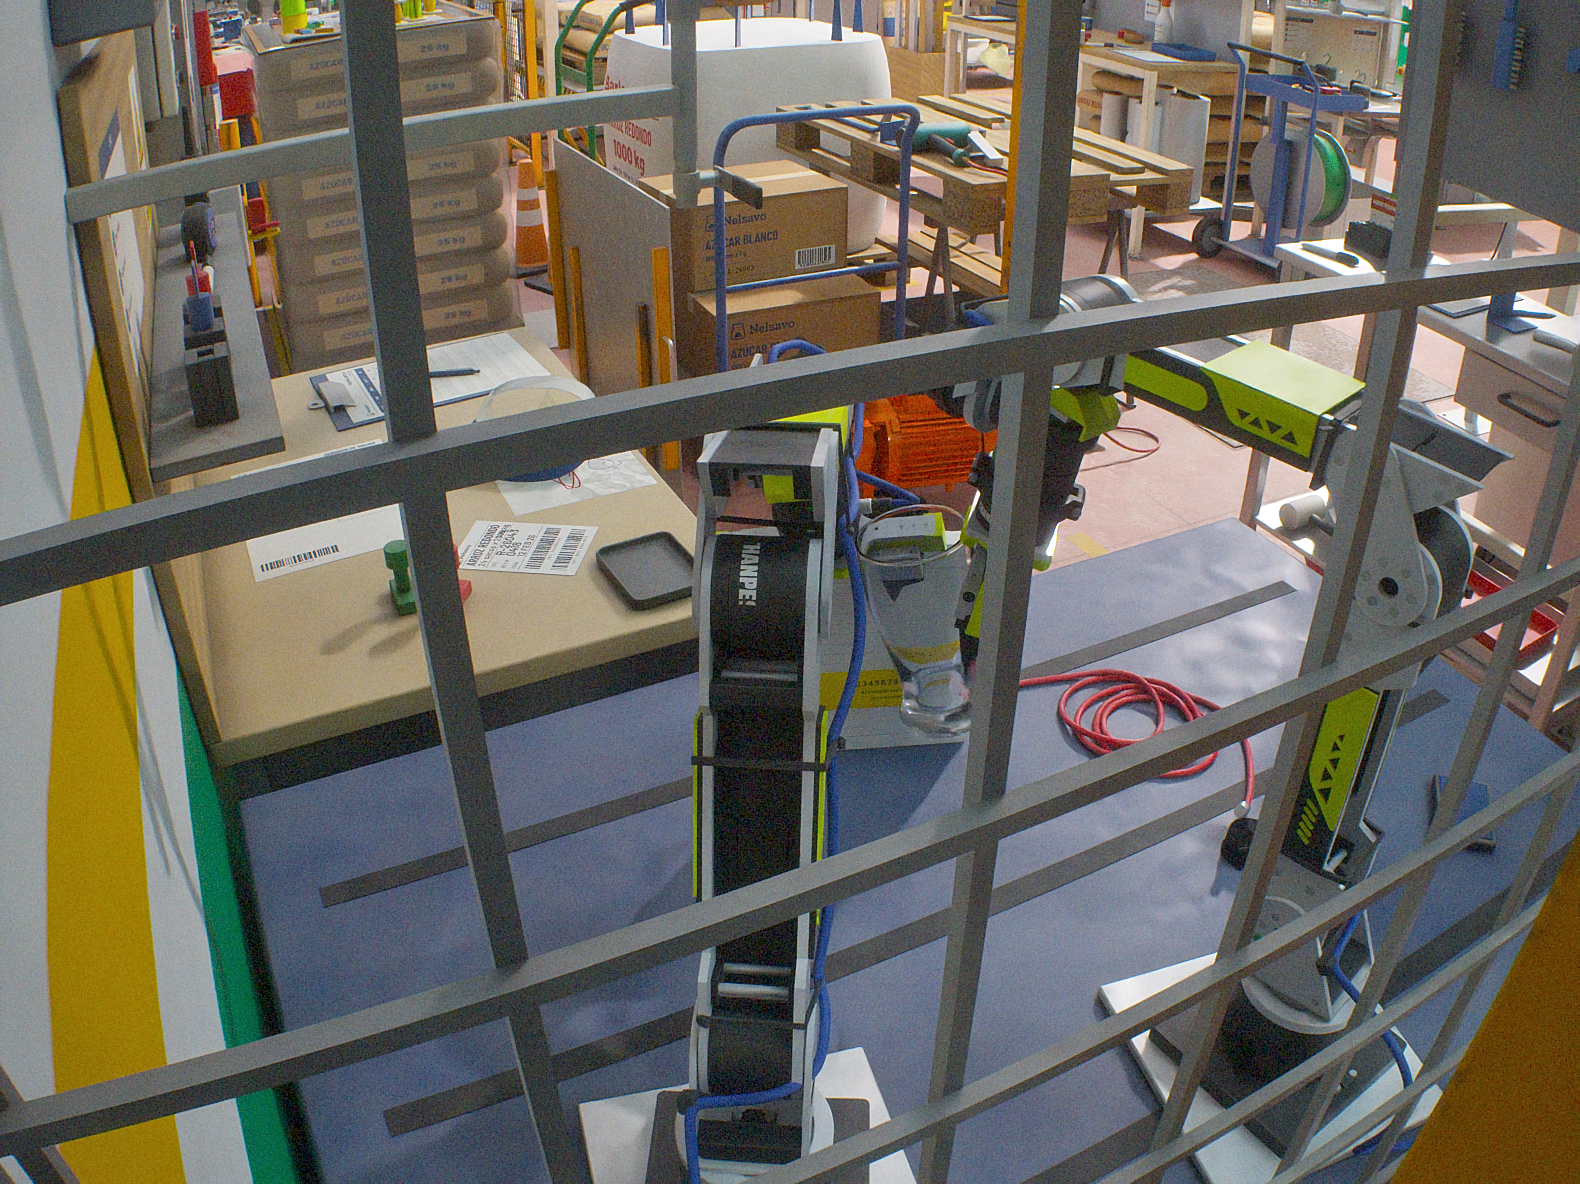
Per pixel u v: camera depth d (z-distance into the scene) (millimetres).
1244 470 3590
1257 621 1334
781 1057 664
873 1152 145
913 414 3109
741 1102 658
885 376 91
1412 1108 275
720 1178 672
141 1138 399
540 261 5061
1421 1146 156
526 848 1030
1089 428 757
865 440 3078
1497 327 2132
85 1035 373
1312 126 4667
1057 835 1053
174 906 658
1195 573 1417
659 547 1370
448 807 1070
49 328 642
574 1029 872
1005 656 116
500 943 104
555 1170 123
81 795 488
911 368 91
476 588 1304
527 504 1459
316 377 1794
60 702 492
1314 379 655
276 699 1134
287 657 1192
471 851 98
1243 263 5379
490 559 1352
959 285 4069
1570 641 2045
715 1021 659
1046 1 85
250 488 73
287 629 1233
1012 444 105
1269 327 107
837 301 3421
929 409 3118
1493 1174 143
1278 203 5056
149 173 792
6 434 481
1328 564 140
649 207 3028
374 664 1185
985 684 119
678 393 85
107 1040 402
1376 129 5444
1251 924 170
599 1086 830
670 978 917
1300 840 725
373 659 1192
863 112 3005
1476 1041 145
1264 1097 205
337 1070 825
